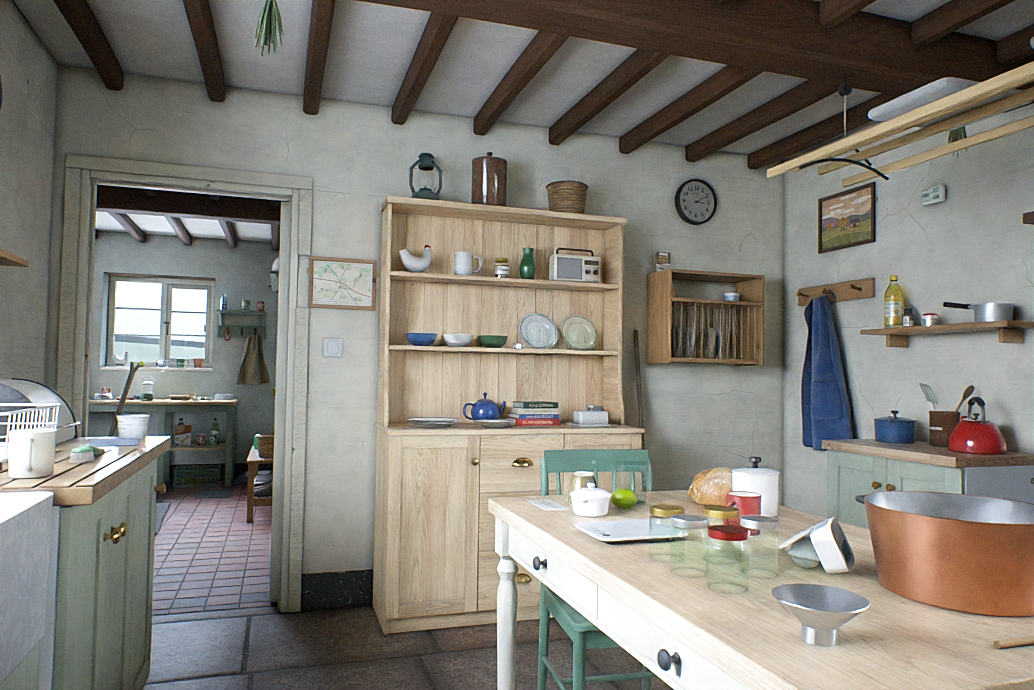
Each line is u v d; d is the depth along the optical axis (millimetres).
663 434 4015
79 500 1366
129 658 1972
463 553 3201
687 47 2436
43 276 3021
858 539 1662
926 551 1173
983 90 1913
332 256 3476
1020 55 2707
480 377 3667
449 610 3165
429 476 3163
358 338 3503
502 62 3042
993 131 2268
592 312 3874
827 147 2458
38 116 2898
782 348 4281
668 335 3766
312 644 2976
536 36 2780
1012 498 2767
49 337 3092
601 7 2238
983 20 2618
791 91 3265
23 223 2763
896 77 2647
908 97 2158
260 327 7396
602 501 1871
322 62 2869
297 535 3371
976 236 3112
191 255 7233
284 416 3417
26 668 1267
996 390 3003
